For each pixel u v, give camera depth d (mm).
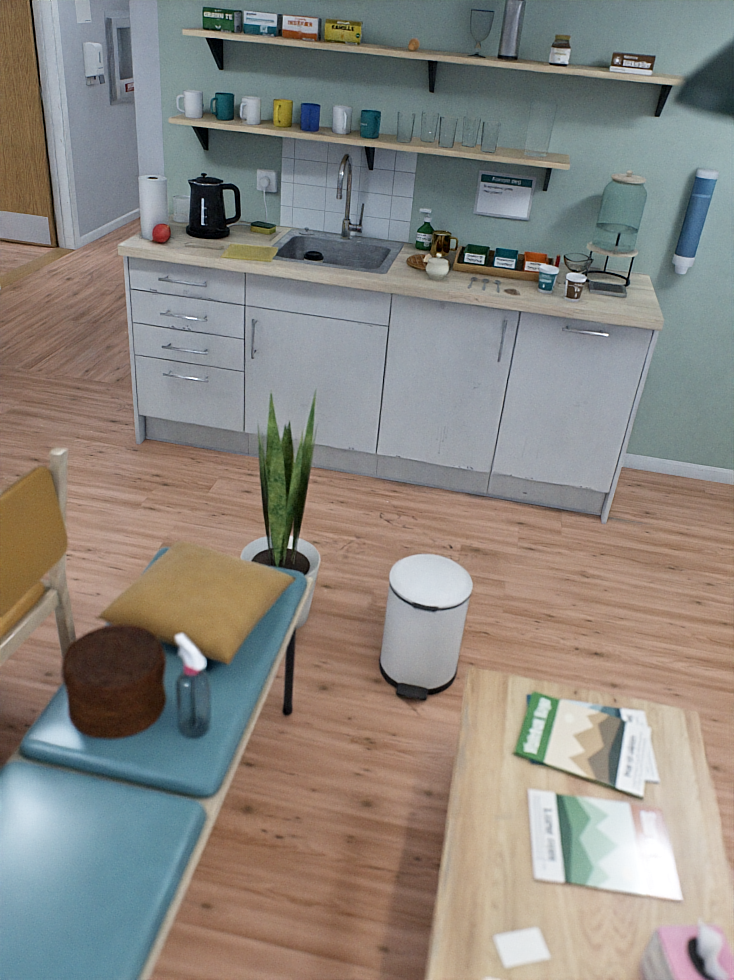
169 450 3775
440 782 2314
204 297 3376
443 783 2312
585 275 3371
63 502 2115
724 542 3480
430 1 3193
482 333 3221
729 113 815
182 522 3295
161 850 1560
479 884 1584
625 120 3262
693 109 862
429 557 2567
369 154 3414
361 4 3244
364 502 3527
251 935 1905
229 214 3759
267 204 3703
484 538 3365
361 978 1842
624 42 3134
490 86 3296
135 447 3774
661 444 3896
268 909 1961
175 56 3472
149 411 3698
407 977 1852
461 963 1453
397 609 2478
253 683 1950
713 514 3667
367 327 3302
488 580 3127
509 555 3277
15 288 5423
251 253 3328
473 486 3637
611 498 3462
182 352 3520
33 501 1987
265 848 2097
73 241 6201
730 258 3436
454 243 3626
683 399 3769
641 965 1457
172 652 2005
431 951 1467
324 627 2828
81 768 1737
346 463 3707
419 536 3341
